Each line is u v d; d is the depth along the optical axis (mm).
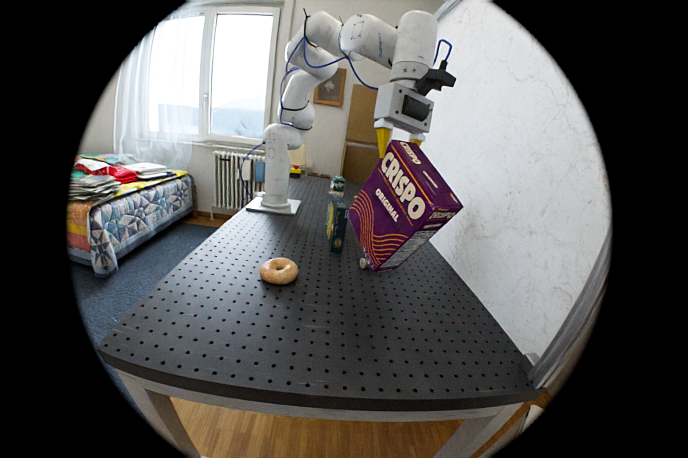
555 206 378
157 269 1566
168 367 289
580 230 323
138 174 1716
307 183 1517
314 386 308
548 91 392
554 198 381
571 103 336
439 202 344
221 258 565
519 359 387
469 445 405
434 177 383
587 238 308
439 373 351
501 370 363
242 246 636
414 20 366
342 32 462
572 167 344
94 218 1205
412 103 391
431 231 402
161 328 346
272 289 488
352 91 2095
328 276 563
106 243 1283
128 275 1441
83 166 1446
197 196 2481
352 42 434
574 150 339
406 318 464
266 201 953
